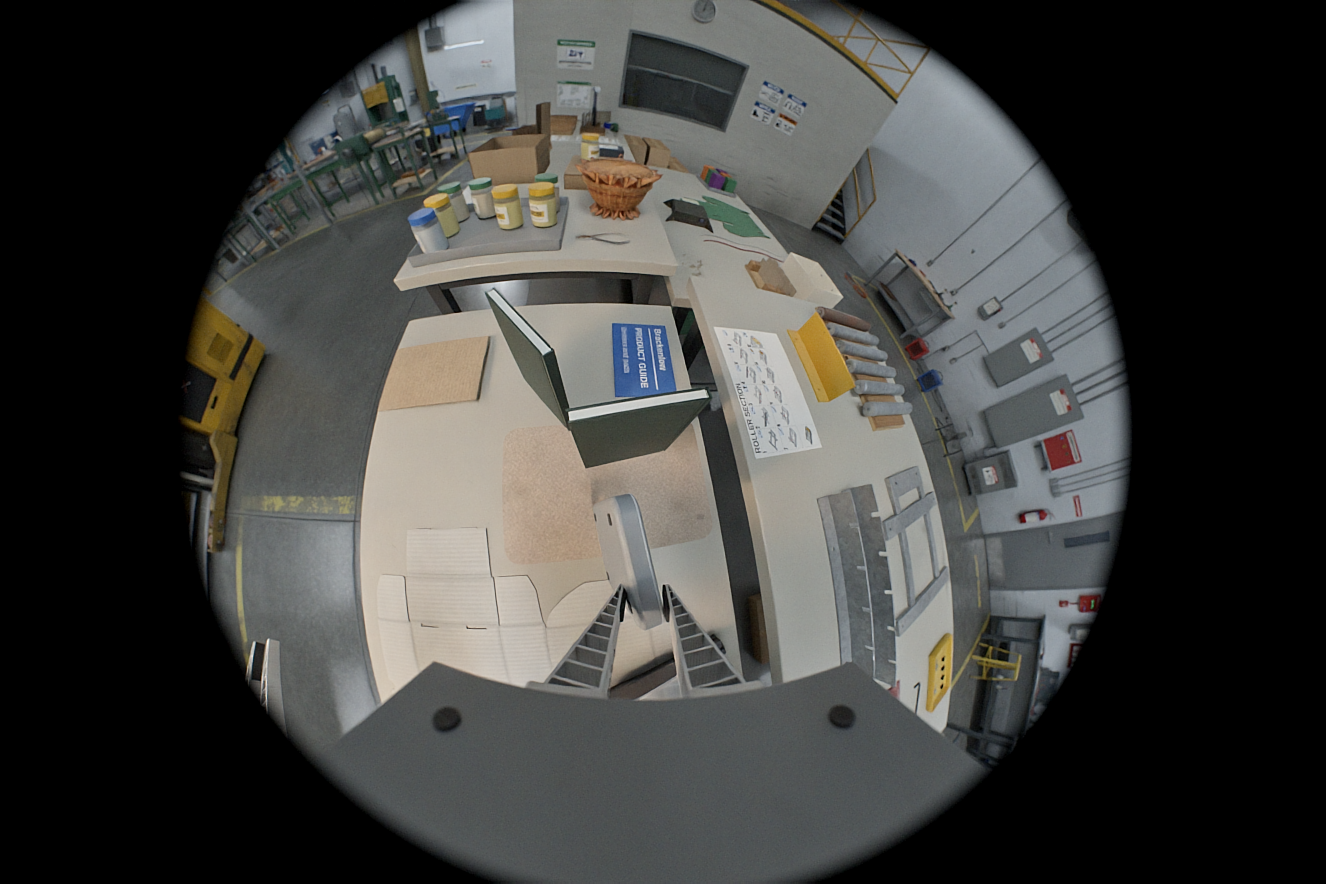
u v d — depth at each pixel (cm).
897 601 33.4
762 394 41.7
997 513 177.4
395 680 19.3
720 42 91.8
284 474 66.2
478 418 39.0
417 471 33.2
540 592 32.2
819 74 106.1
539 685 5.2
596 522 22.2
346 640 54.1
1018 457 152.6
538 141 57.2
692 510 41.7
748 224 94.8
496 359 43.6
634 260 48.1
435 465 34.4
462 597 28.5
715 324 45.5
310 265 111.8
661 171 106.7
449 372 38.8
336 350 100.4
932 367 276.8
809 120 172.4
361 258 130.0
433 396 36.6
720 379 42.4
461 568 30.1
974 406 215.9
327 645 47.7
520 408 41.5
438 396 36.8
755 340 46.5
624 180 42.5
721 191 106.1
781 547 32.7
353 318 110.9
